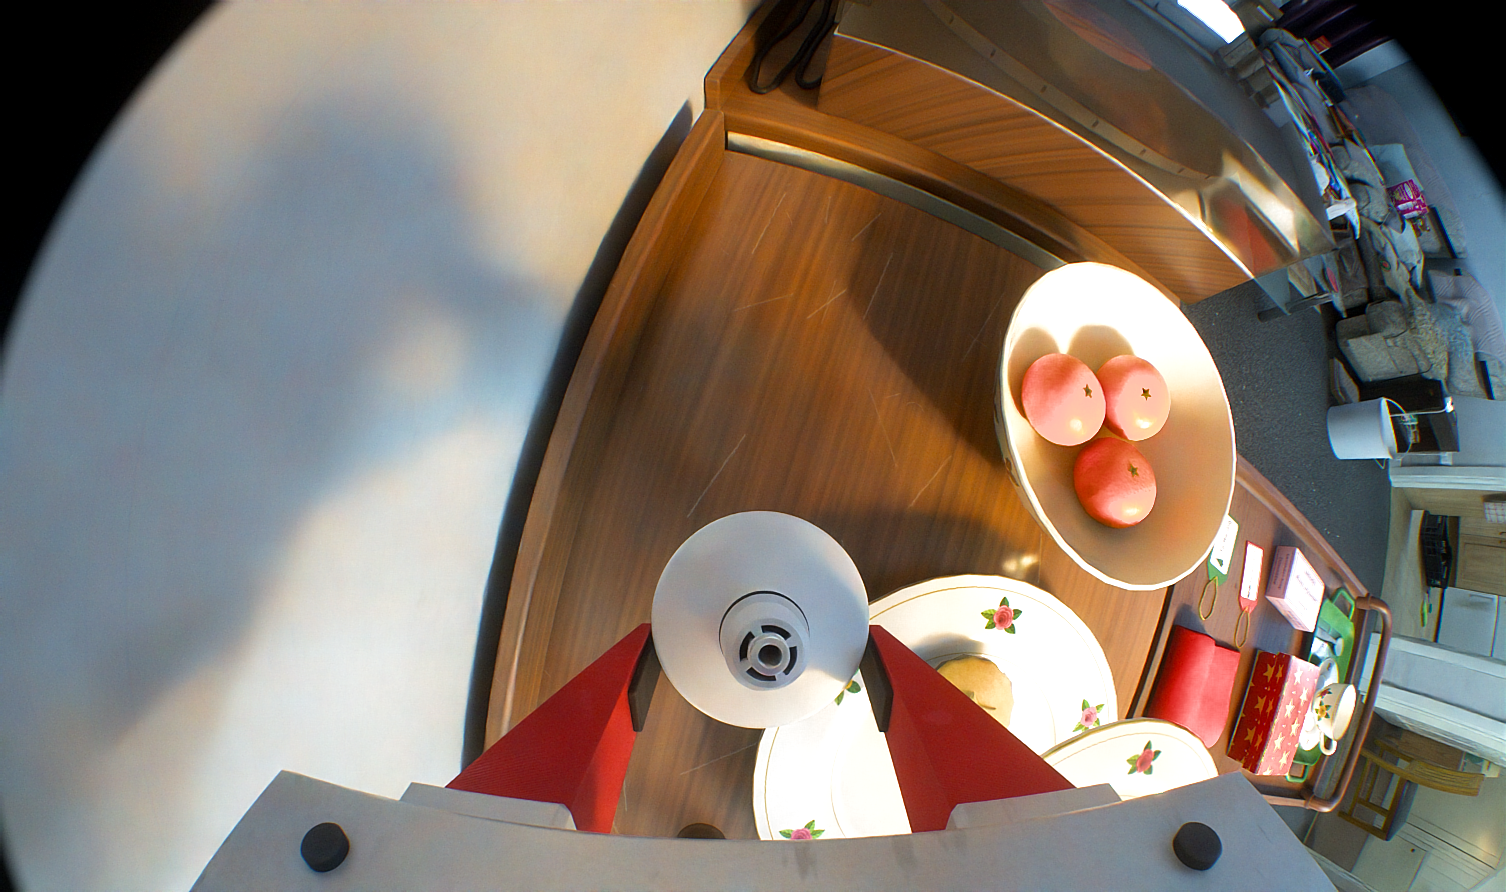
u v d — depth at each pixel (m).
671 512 0.283
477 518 0.214
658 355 0.270
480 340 0.162
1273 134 0.634
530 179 0.137
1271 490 0.399
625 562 0.284
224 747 0.075
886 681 0.111
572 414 0.224
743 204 0.261
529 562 0.231
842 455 0.287
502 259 0.150
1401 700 1.118
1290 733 0.403
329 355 0.089
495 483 0.222
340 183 0.060
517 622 0.234
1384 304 0.759
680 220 0.237
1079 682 0.287
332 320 0.084
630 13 0.110
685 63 0.182
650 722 0.297
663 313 0.267
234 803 0.077
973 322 0.284
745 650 0.108
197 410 0.050
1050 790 0.072
